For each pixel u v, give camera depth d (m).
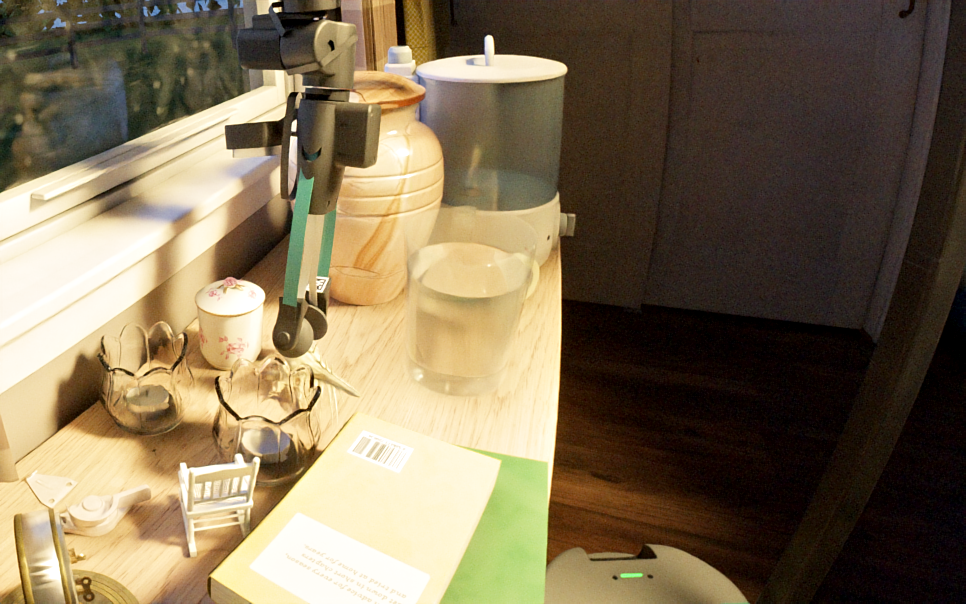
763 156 1.037
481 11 1.546
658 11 1.171
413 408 0.425
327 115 0.452
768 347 0.976
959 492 0.458
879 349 0.310
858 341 0.850
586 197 1.410
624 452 0.896
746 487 0.684
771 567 0.534
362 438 0.342
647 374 1.080
